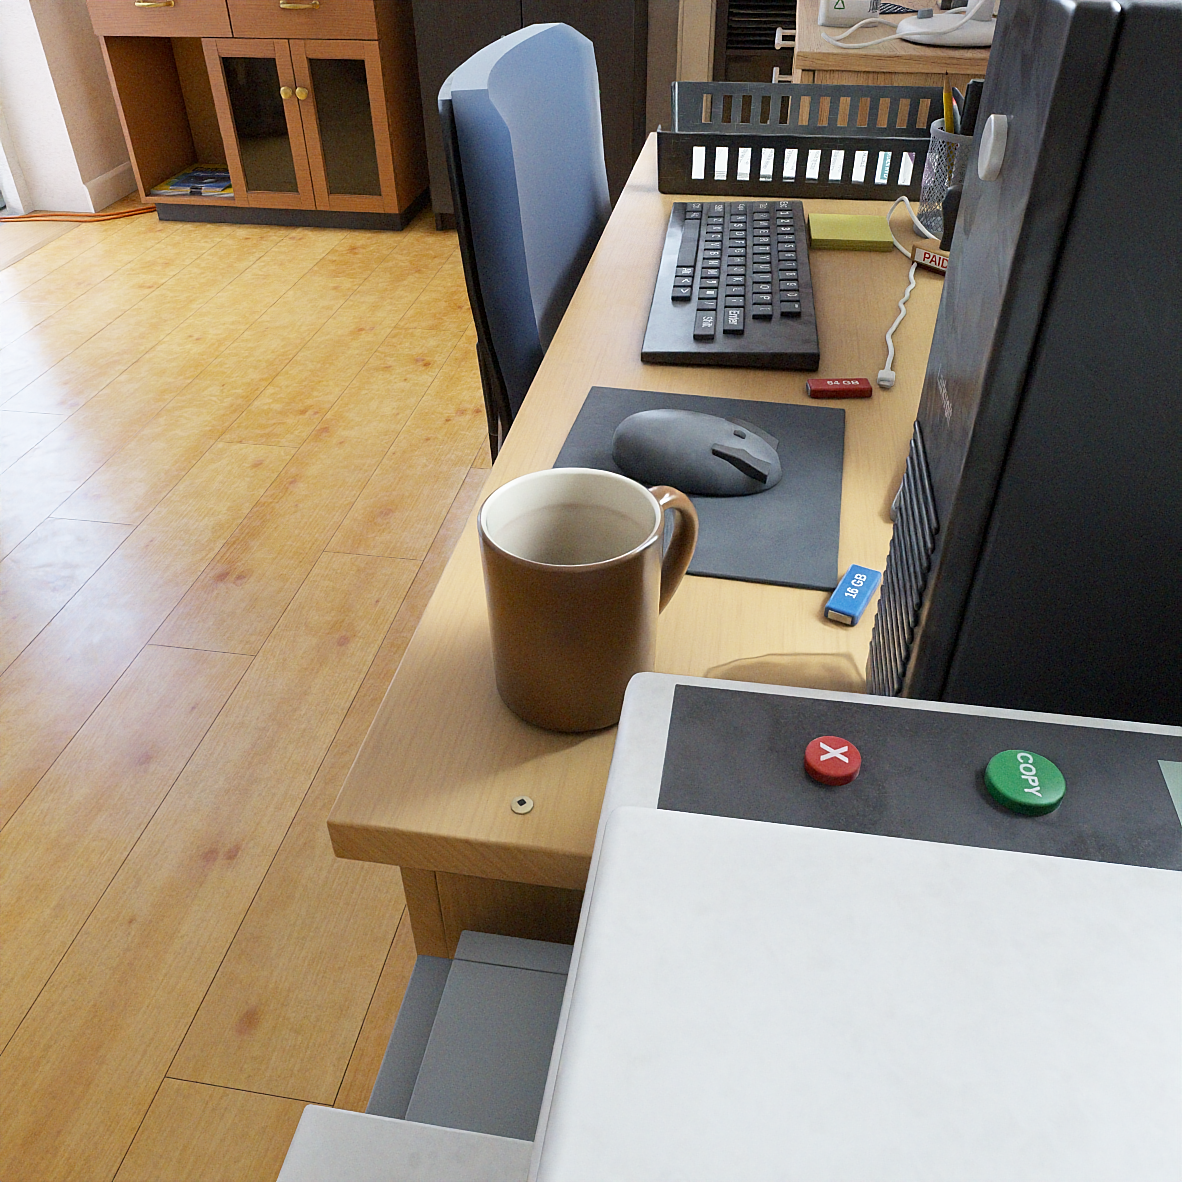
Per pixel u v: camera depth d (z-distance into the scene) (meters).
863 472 0.646
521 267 0.837
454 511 1.969
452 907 0.470
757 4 2.894
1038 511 0.315
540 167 1.014
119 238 3.254
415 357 2.523
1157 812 0.263
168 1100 1.072
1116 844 0.255
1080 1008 0.204
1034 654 0.347
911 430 0.689
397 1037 0.410
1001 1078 0.193
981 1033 0.200
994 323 0.287
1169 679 0.345
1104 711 0.357
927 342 0.801
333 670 1.609
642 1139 0.185
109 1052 1.114
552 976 0.413
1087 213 0.262
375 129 3.045
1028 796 0.262
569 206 1.103
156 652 1.646
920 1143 0.184
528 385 0.900
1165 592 0.325
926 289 0.889
